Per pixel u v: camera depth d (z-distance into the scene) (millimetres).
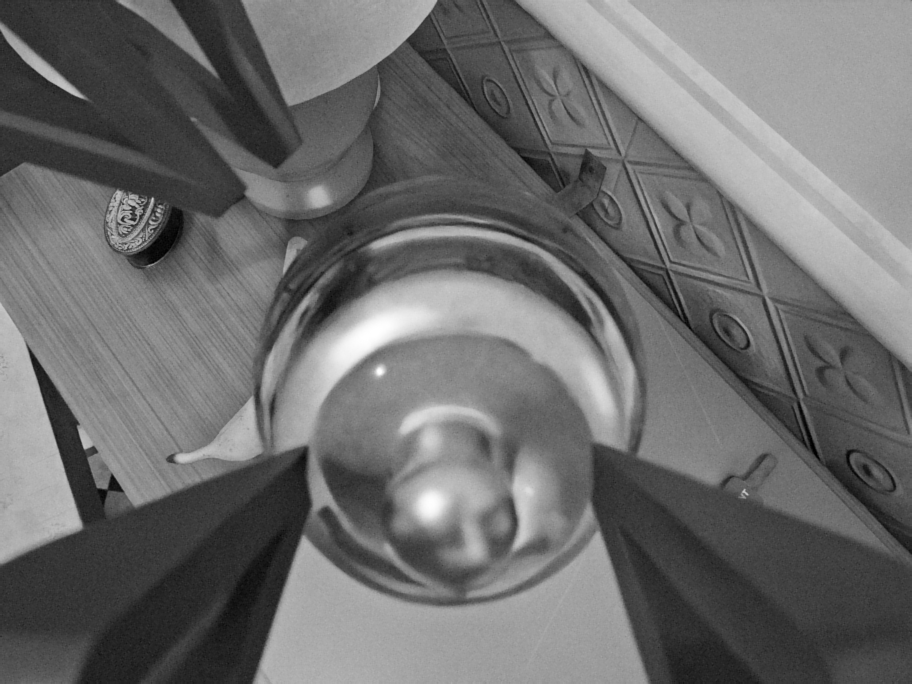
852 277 395
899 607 75
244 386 549
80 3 141
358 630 490
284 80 356
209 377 552
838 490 520
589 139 561
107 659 73
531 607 494
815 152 392
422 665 483
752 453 526
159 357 557
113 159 153
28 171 612
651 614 115
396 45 377
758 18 369
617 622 490
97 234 592
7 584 80
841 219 391
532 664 482
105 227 557
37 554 88
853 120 361
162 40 198
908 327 385
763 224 424
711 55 409
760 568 85
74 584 80
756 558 88
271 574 121
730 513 103
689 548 98
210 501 108
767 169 408
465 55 637
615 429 143
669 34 425
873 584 80
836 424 529
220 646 111
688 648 110
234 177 161
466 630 490
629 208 575
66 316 569
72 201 602
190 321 567
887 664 68
